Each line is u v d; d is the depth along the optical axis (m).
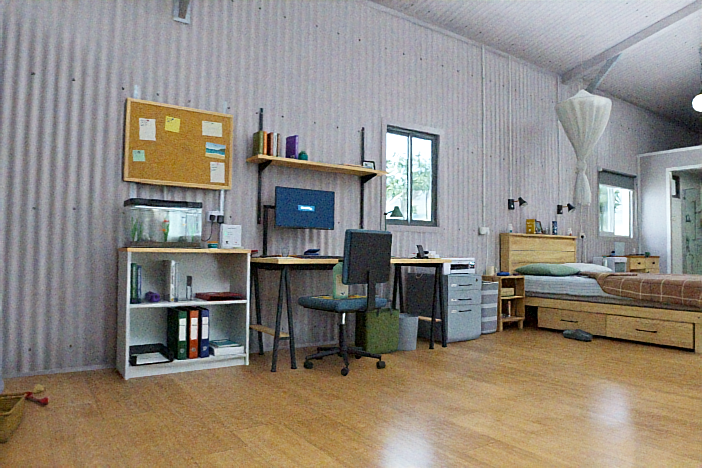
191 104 3.518
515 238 5.396
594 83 5.897
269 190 3.862
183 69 3.496
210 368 3.211
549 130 6.049
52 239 2.991
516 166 5.646
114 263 3.198
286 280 3.225
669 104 7.514
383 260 3.255
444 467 1.762
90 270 3.112
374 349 3.679
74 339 3.052
